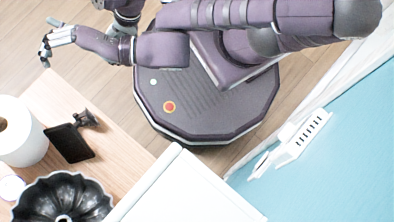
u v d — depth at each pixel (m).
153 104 2.179
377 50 0.835
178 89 2.200
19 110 1.247
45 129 1.380
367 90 0.735
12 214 1.326
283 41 1.178
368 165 0.434
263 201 0.807
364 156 0.469
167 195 0.653
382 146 0.441
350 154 0.524
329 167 0.566
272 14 0.961
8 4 2.486
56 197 1.432
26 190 1.351
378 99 0.614
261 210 0.757
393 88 0.585
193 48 1.500
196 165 0.664
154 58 1.086
